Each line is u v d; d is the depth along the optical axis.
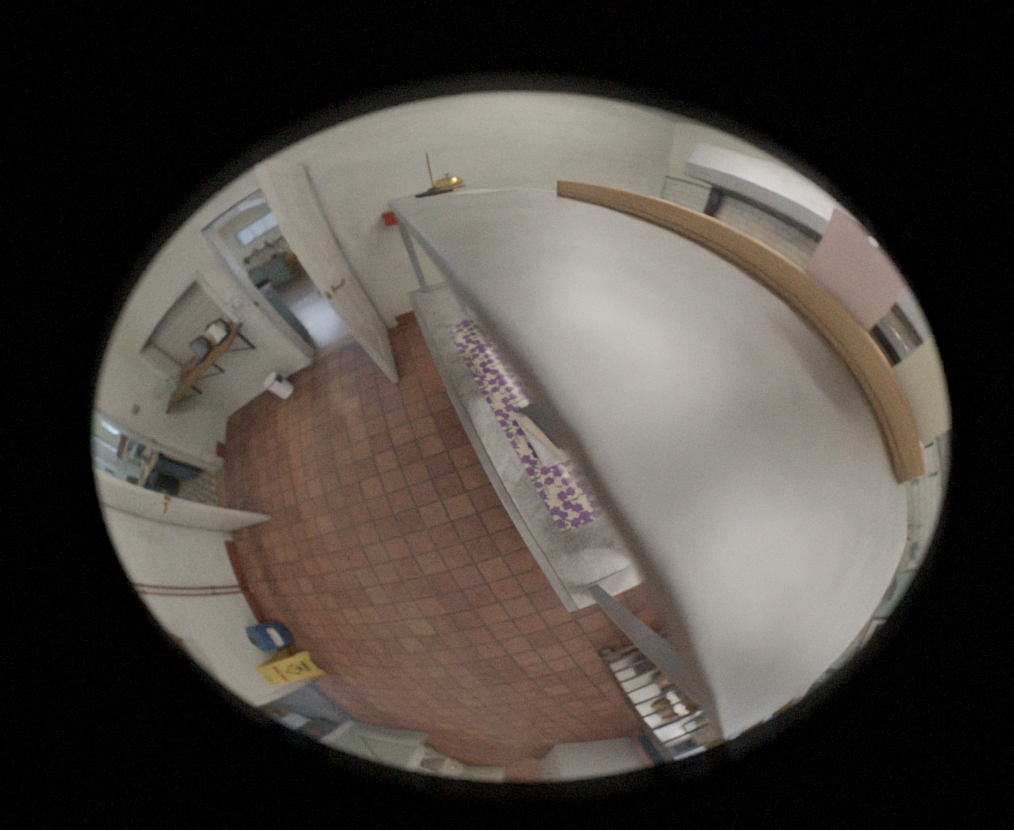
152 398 0.552
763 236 0.686
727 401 0.065
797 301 0.096
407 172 0.579
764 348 0.076
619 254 0.103
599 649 0.997
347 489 1.429
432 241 0.117
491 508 1.389
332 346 1.953
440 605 1.150
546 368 0.069
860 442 0.057
